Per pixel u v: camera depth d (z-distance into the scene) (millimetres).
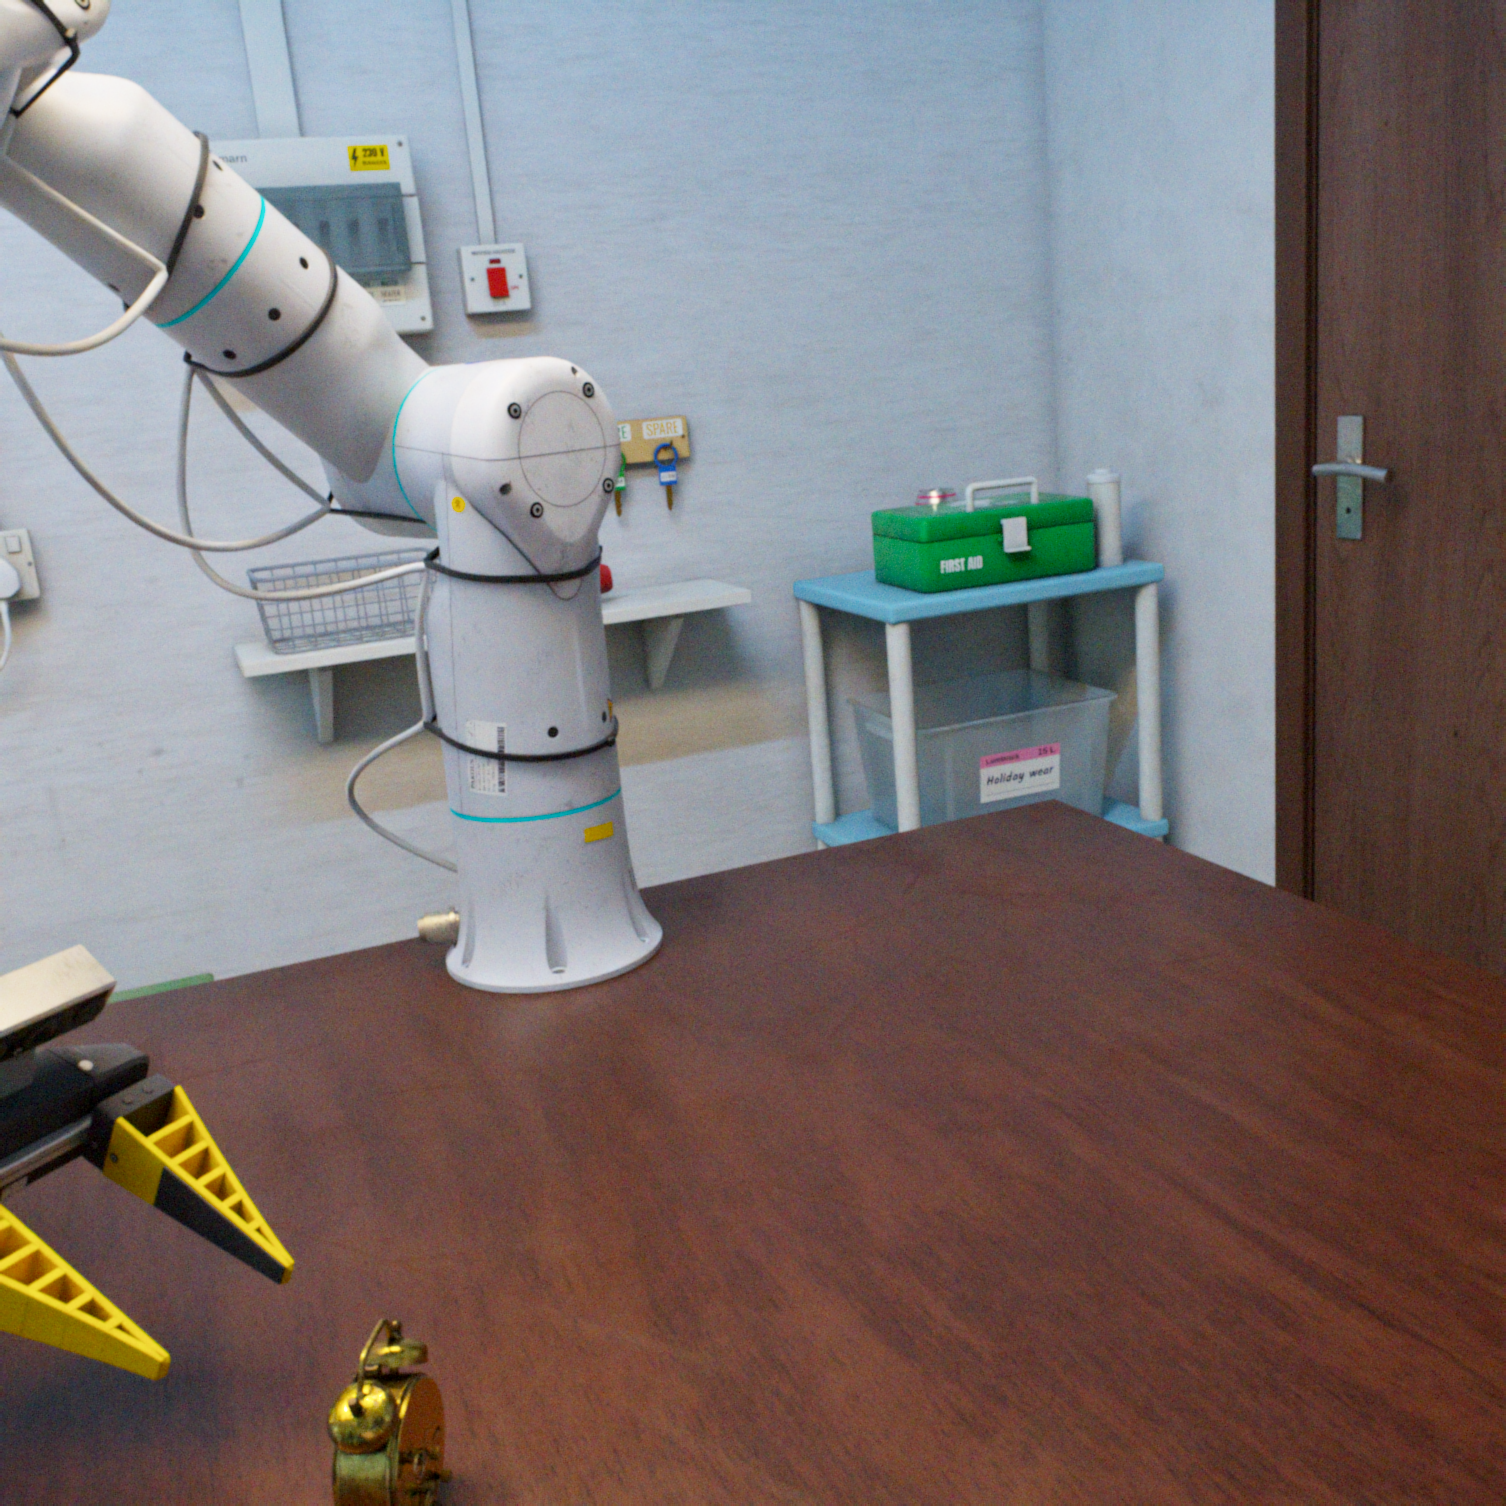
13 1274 568
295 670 2084
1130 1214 733
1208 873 1175
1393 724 1889
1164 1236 713
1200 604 2194
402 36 1976
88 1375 681
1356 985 959
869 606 2077
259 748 2087
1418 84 1691
